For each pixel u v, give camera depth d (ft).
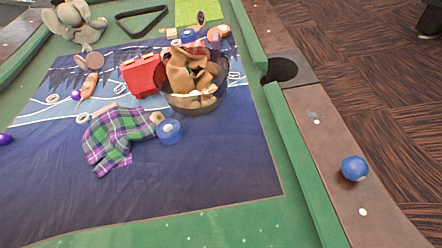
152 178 2.048
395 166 4.406
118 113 2.410
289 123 2.100
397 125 4.988
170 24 3.868
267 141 2.160
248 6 3.663
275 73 2.922
